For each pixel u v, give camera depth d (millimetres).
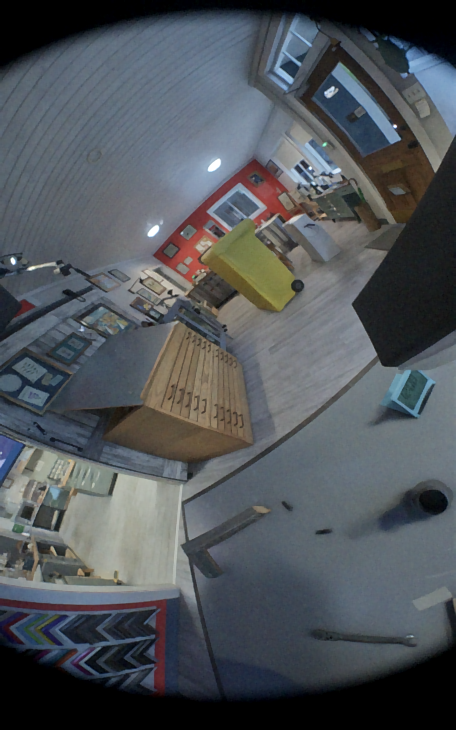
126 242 3288
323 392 1352
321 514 258
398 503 194
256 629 133
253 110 1503
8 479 3869
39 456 2619
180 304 2626
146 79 453
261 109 1555
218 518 383
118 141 938
